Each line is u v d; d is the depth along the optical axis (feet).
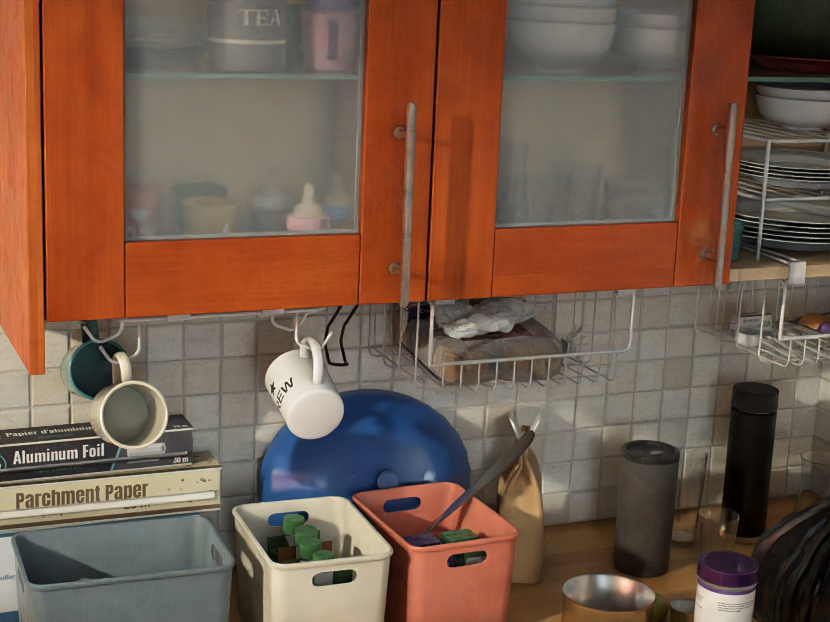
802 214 7.867
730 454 7.938
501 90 6.236
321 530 7.043
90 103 5.596
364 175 6.089
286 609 6.313
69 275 5.716
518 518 7.312
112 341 6.543
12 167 5.868
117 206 5.726
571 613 6.554
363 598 6.429
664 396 8.215
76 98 5.572
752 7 6.613
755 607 6.916
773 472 8.636
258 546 6.426
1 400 6.801
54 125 5.564
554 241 6.502
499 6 6.145
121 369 5.957
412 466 7.323
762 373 8.439
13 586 6.685
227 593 6.287
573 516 8.167
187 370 7.113
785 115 7.371
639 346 8.079
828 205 7.897
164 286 5.872
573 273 6.577
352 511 6.911
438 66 6.104
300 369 6.368
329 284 6.141
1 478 6.629
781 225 7.301
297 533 6.720
